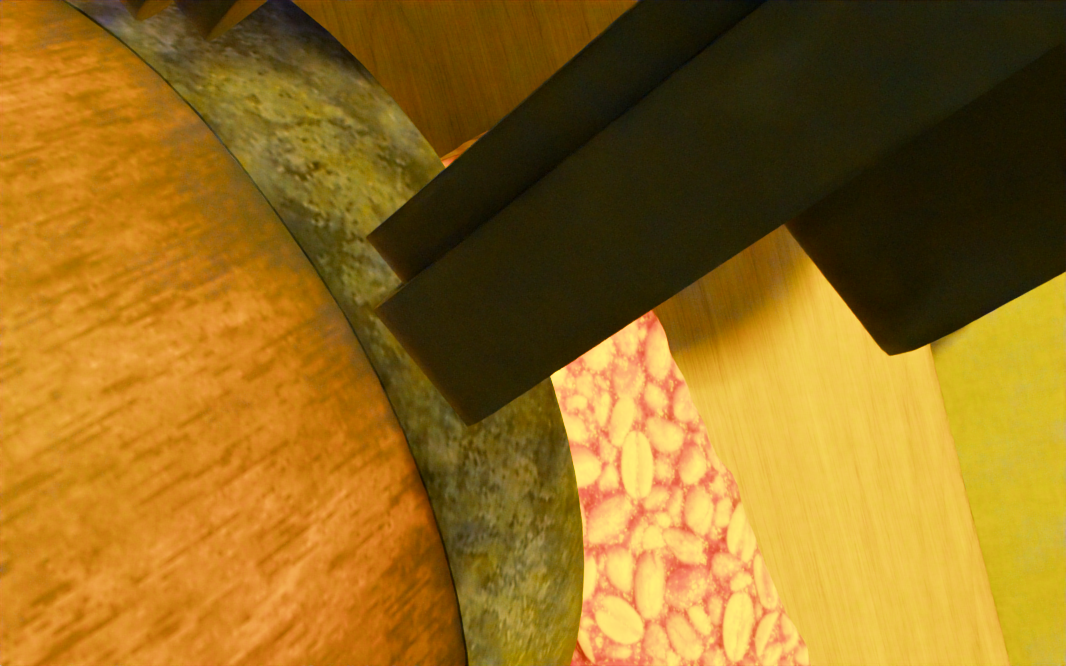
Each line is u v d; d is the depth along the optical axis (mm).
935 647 430
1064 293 1025
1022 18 53
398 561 205
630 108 62
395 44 365
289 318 199
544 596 227
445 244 72
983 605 438
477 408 74
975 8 53
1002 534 1095
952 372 1089
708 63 59
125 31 209
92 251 190
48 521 178
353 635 200
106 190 194
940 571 432
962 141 65
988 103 64
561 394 362
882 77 56
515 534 219
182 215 197
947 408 1098
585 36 388
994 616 440
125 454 183
